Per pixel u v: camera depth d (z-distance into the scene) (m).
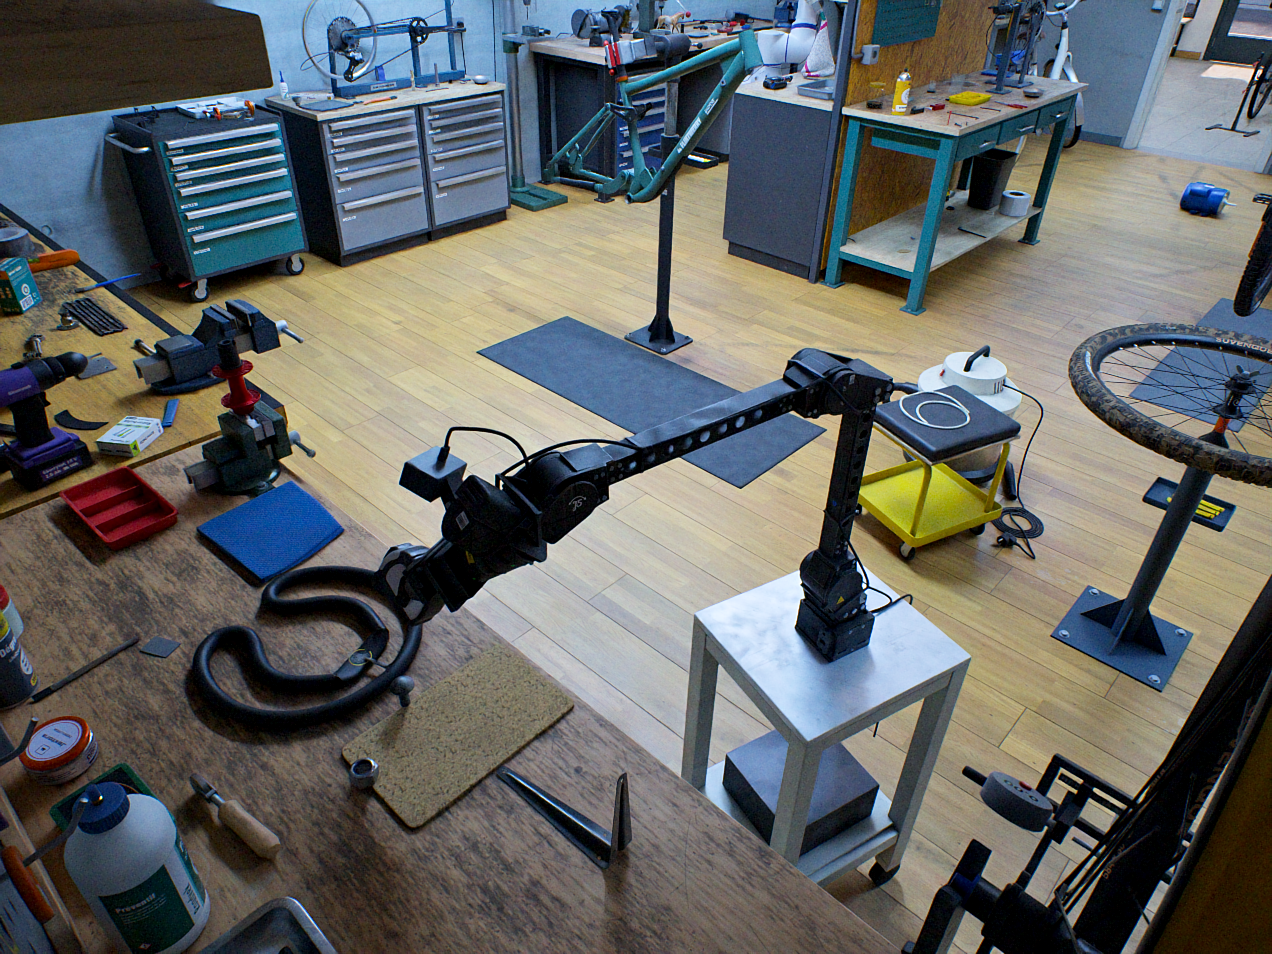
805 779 1.375
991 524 2.910
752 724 2.196
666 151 3.537
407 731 1.105
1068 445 3.335
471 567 0.987
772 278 4.688
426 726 1.112
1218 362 3.945
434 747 1.086
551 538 0.963
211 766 1.062
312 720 1.106
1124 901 0.351
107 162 4.106
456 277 4.607
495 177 5.157
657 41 3.298
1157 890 1.852
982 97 4.344
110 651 1.205
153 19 0.244
